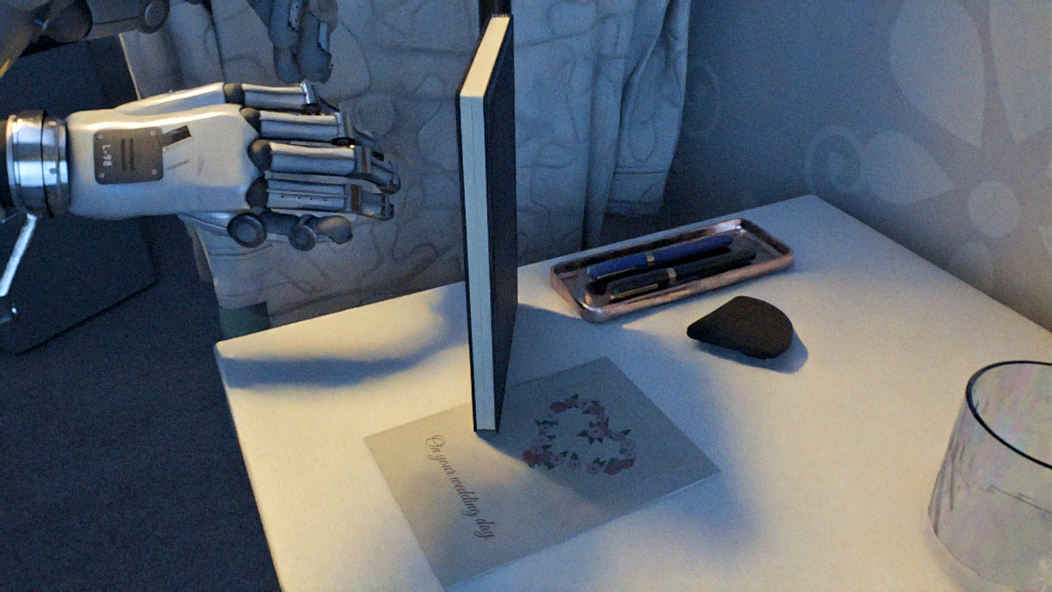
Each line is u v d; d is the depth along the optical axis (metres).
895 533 0.443
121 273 1.937
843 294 0.634
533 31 0.779
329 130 0.542
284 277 0.775
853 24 0.715
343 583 0.417
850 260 0.676
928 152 0.678
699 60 0.919
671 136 0.892
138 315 1.934
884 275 0.657
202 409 1.661
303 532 0.444
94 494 1.474
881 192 0.732
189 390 1.710
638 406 0.524
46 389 1.714
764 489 0.469
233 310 1.107
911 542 0.438
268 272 0.765
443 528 0.443
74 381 1.735
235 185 0.506
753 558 0.429
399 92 0.745
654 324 0.602
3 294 0.514
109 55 3.544
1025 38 0.583
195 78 0.648
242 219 0.526
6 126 0.494
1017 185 0.615
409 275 0.838
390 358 0.569
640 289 0.618
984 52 0.613
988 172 0.634
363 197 0.551
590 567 0.425
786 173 0.836
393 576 0.421
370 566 0.426
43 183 0.495
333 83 0.699
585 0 0.764
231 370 0.559
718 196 0.947
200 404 1.674
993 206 0.637
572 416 0.517
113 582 1.319
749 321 0.571
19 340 1.778
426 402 0.531
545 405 0.525
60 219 1.773
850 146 0.752
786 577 0.420
